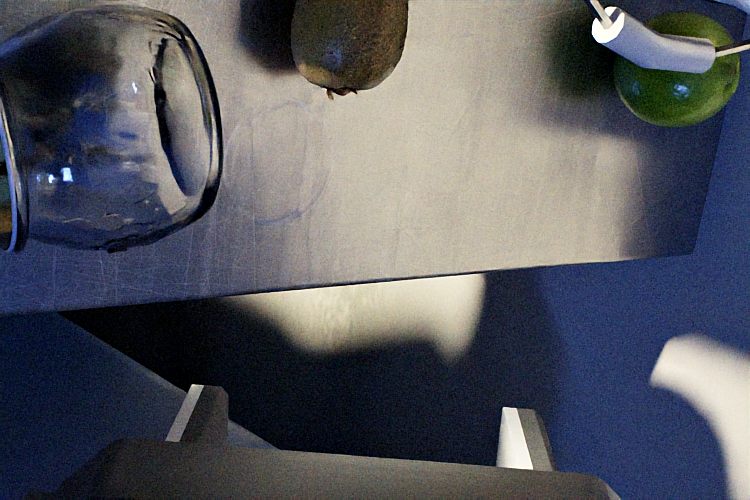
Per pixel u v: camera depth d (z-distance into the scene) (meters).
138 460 0.233
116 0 0.466
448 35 0.556
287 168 0.533
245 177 0.523
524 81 0.589
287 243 0.546
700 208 0.692
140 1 0.471
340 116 0.539
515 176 0.607
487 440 0.881
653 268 0.746
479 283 0.872
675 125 0.595
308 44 0.486
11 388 0.862
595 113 0.622
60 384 0.875
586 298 0.792
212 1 0.487
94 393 0.863
